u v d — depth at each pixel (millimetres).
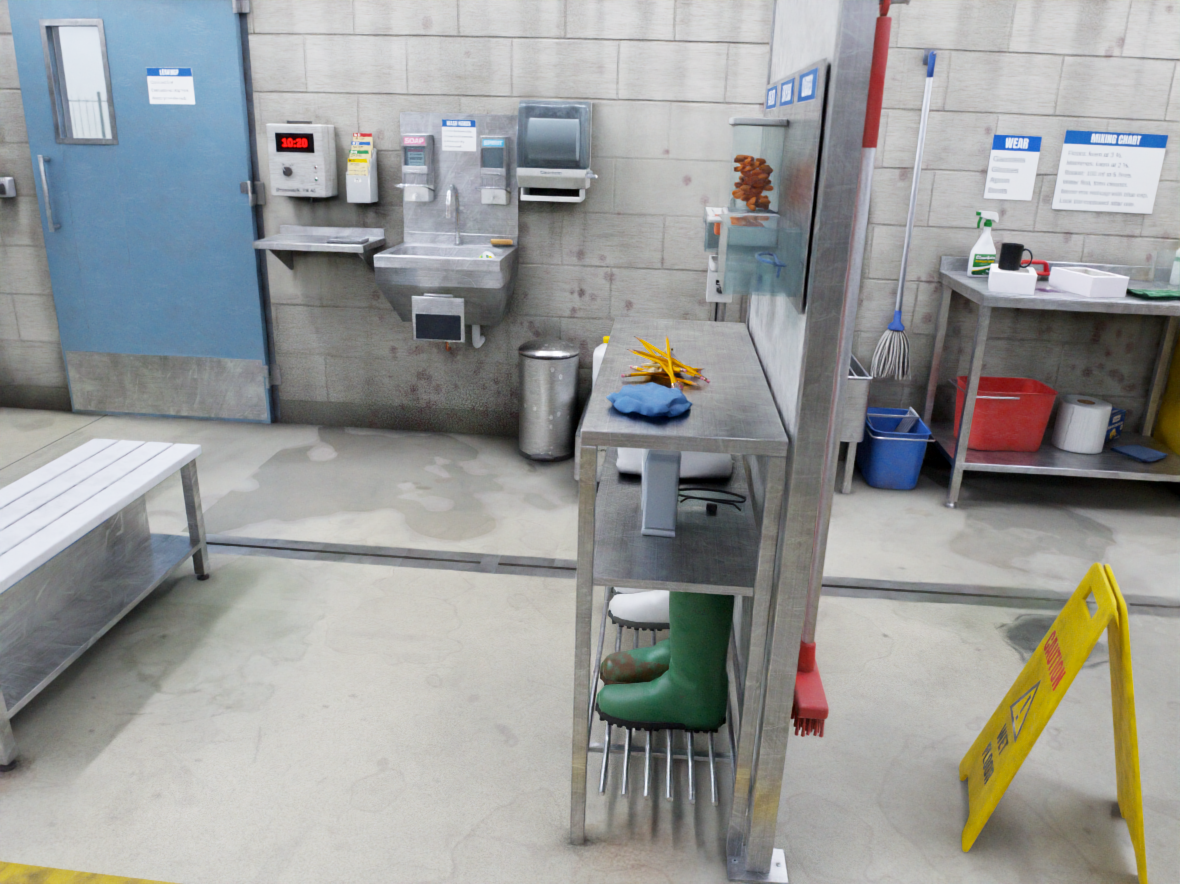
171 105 3817
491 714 2236
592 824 1889
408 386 4205
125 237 4033
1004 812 1949
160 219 3990
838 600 2836
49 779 1954
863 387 3504
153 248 4039
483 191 3775
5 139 3979
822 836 1872
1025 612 2791
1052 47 3484
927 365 3953
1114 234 3697
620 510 1942
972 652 2565
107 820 1847
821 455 1462
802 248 1464
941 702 2332
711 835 1868
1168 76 3478
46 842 1781
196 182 3920
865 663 2499
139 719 2166
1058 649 1788
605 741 1970
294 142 3724
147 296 4119
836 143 1300
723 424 1576
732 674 2432
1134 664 2521
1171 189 3617
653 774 2044
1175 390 3805
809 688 1721
